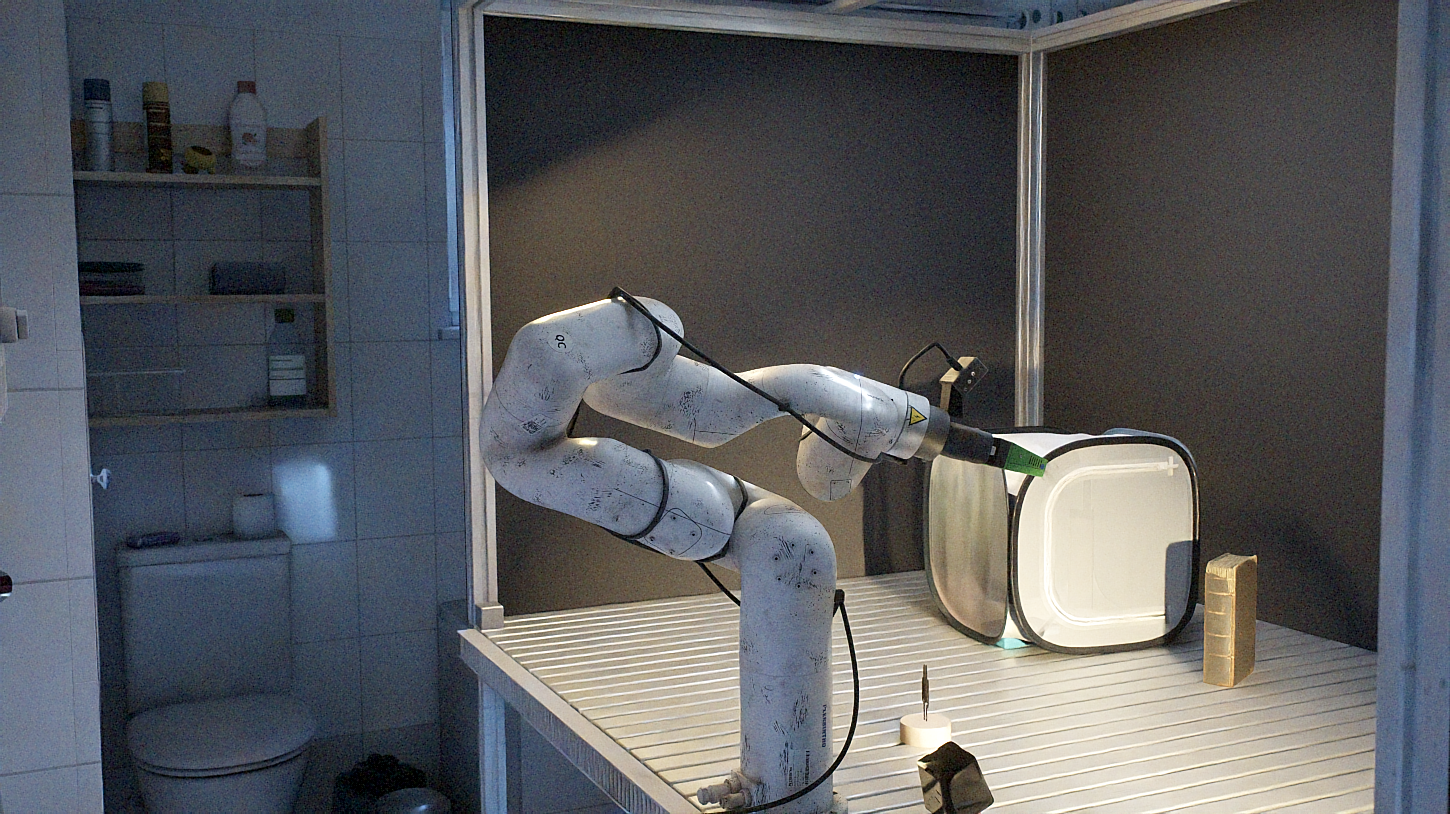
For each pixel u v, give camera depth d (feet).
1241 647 6.185
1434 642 2.148
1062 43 8.337
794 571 4.448
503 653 6.834
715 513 4.460
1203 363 7.599
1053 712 5.772
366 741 11.723
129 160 10.637
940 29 8.319
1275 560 7.210
